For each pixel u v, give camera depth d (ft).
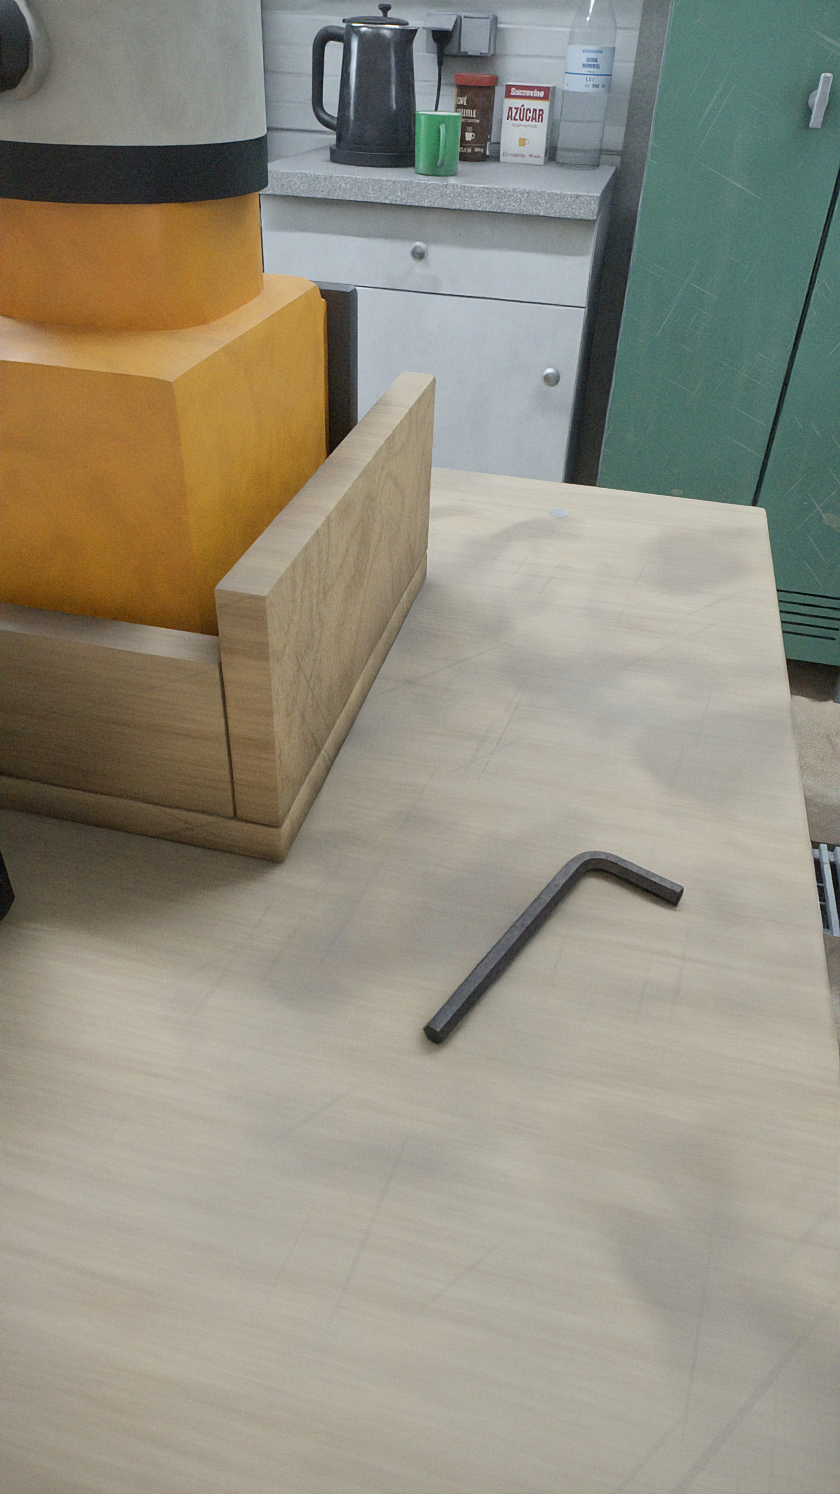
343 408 1.313
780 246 5.134
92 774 1.039
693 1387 0.664
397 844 1.088
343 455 1.130
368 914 1.002
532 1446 0.633
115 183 0.871
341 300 1.231
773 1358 0.681
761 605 1.575
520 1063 0.865
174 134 0.870
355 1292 0.705
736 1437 0.642
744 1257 0.736
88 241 0.915
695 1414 0.651
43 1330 0.677
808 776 6.042
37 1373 0.656
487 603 1.545
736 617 1.540
